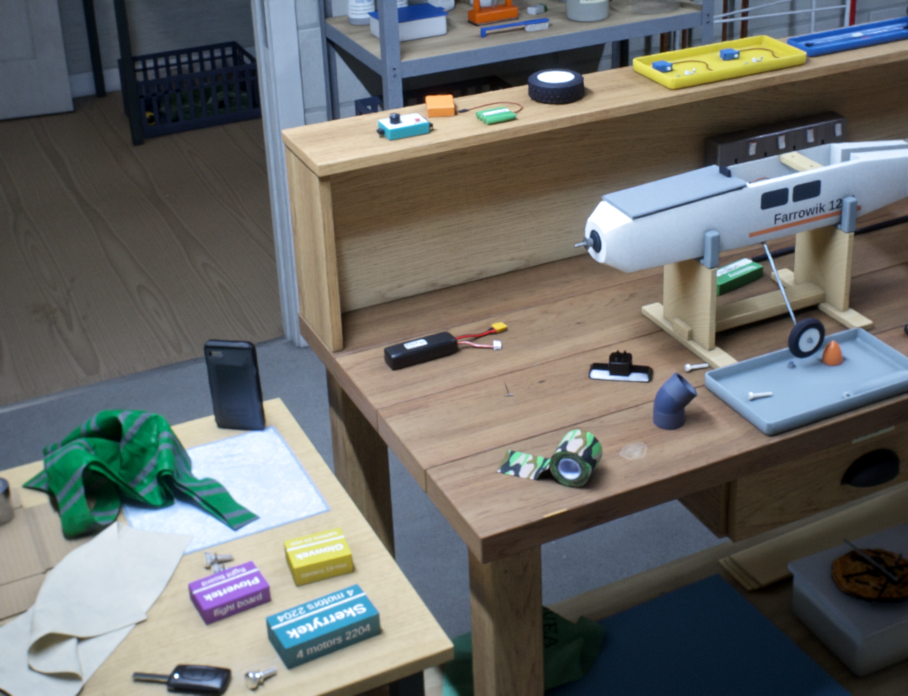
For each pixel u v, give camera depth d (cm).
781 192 201.6
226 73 589.0
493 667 179.8
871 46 239.6
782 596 262.1
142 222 474.0
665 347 206.7
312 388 372.7
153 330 403.9
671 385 185.3
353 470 223.1
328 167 195.4
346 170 196.8
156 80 541.8
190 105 551.5
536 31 349.4
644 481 175.8
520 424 188.3
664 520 317.1
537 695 184.7
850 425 189.2
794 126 243.9
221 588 176.3
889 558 251.4
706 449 182.0
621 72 229.1
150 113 557.4
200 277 434.9
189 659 168.1
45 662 166.9
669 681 239.7
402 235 218.6
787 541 274.2
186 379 378.2
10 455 346.1
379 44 341.8
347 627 168.6
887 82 254.9
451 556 306.6
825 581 249.5
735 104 240.4
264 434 212.8
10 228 471.5
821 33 242.2
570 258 234.9
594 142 229.5
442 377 200.0
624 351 199.4
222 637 171.5
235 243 457.3
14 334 403.2
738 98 240.3
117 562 183.4
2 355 392.1
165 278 434.7
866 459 198.4
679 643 248.3
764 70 227.2
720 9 422.0
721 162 237.8
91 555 183.8
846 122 253.6
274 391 371.7
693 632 250.8
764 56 234.6
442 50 336.3
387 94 330.3
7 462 343.3
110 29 593.5
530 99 217.8
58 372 382.9
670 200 194.5
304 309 215.9
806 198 204.2
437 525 316.9
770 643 247.8
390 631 172.0
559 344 208.1
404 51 336.1
